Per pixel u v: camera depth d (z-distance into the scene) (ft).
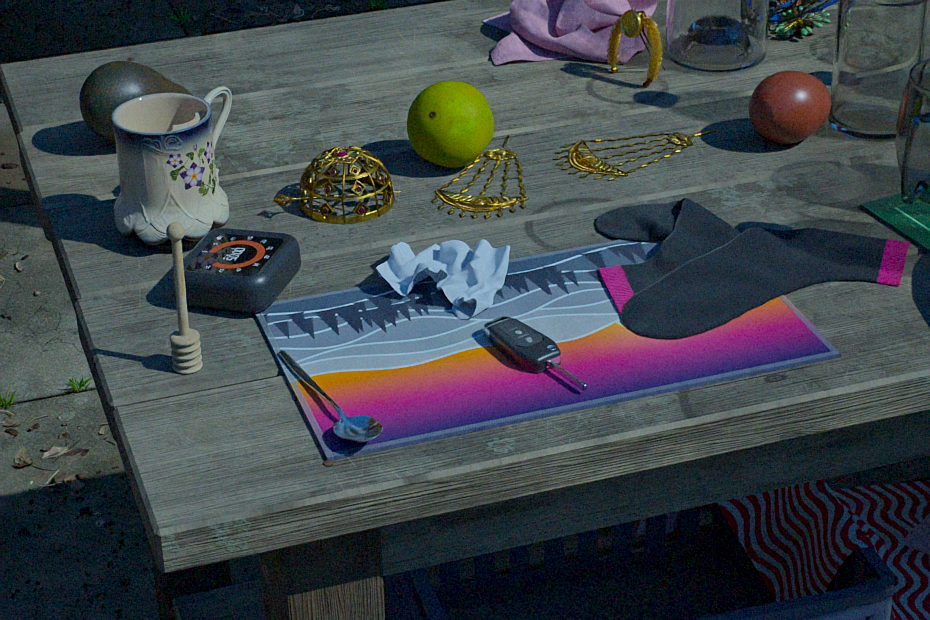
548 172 5.277
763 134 5.343
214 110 5.653
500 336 4.460
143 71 5.376
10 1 13.385
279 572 4.274
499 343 4.465
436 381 4.376
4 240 10.454
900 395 4.402
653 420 4.247
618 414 4.269
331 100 5.699
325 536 4.072
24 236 10.488
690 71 5.833
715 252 4.793
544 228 5.003
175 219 4.864
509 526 4.504
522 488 4.180
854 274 4.758
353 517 4.072
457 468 4.109
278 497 4.028
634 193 5.164
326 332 4.565
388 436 4.193
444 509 4.139
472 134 5.184
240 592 6.607
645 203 5.111
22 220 10.646
